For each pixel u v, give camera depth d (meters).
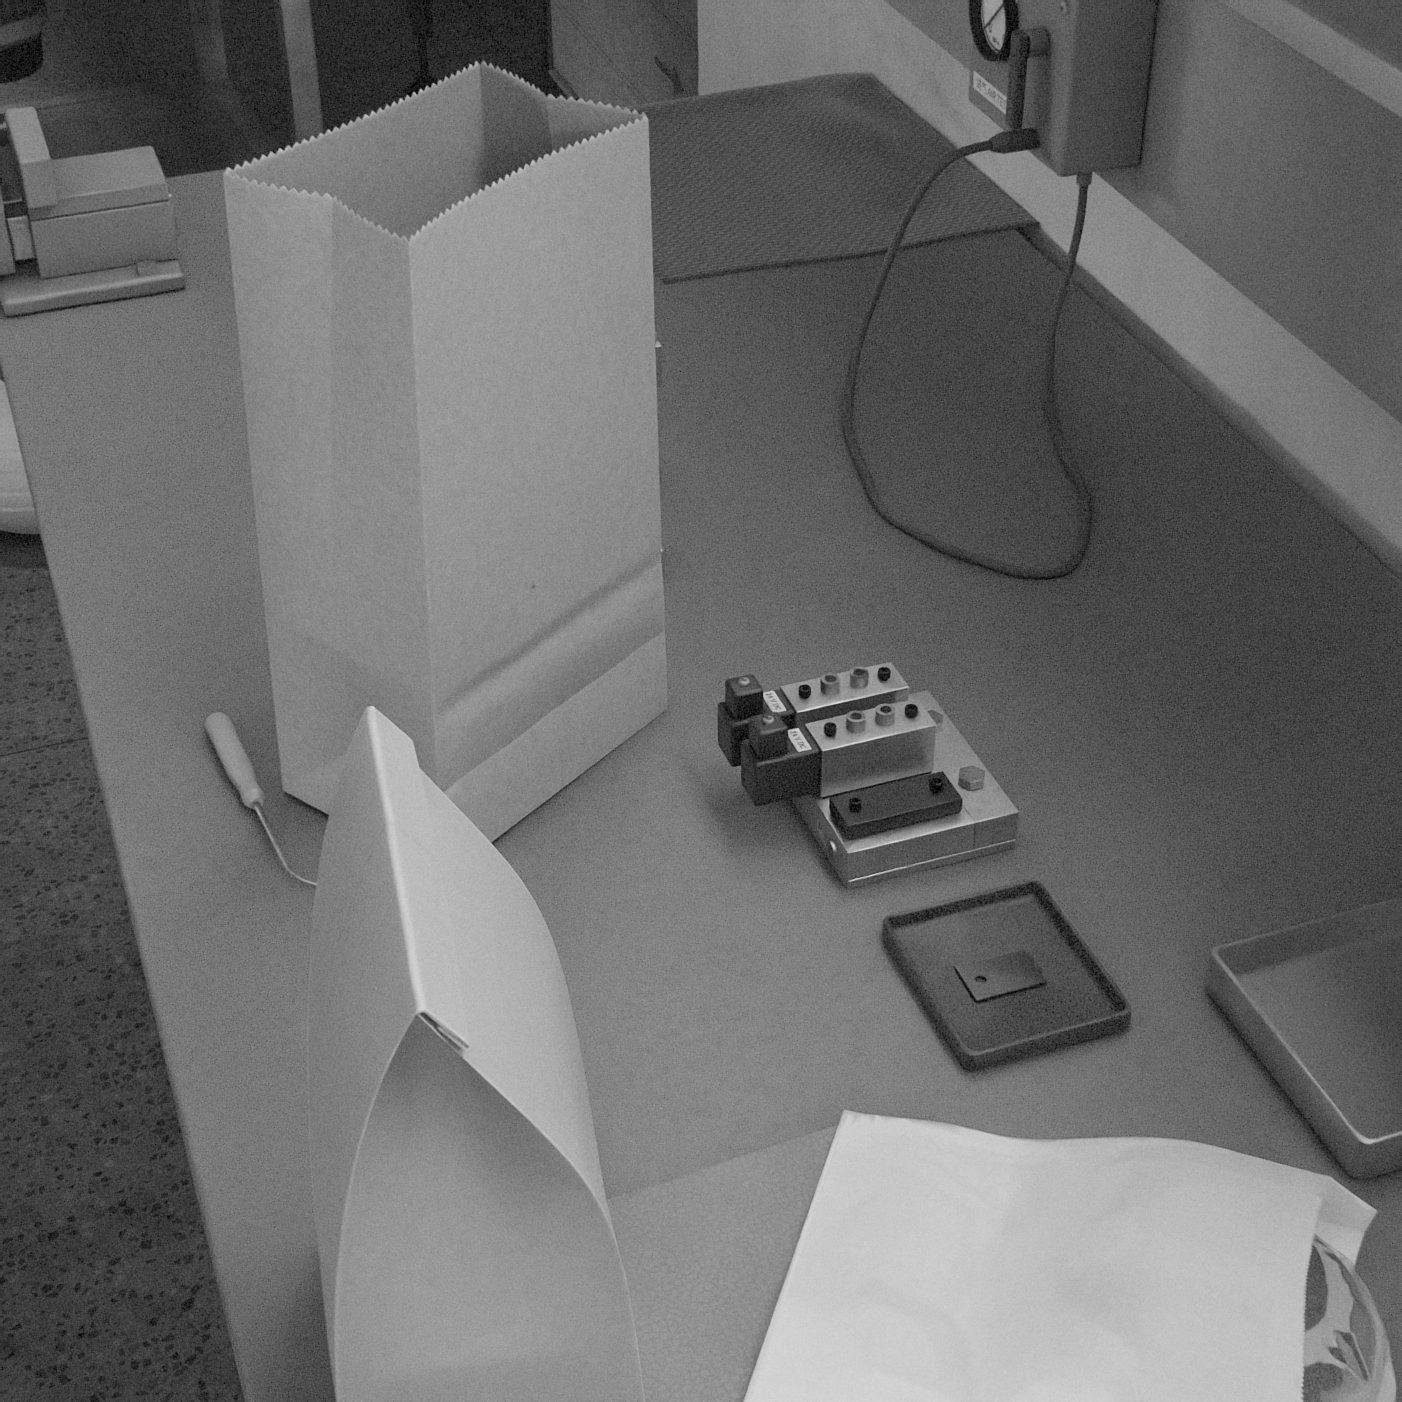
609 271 1.085
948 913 1.115
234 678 1.288
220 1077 1.040
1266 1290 0.864
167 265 1.681
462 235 0.988
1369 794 1.194
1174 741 1.232
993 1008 1.066
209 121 3.467
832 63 2.083
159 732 1.248
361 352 1.000
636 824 1.181
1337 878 1.141
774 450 1.484
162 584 1.366
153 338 1.619
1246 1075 1.034
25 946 2.316
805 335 1.612
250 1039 1.059
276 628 1.129
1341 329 1.318
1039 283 1.673
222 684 1.284
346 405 1.023
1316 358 1.431
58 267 1.662
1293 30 1.095
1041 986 1.077
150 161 1.683
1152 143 1.478
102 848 2.438
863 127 1.868
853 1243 0.942
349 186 1.069
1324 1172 0.987
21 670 2.701
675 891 1.139
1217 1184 0.914
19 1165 2.080
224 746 1.217
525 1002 0.792
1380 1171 0.982
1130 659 1.293
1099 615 1.329
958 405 1.529
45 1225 2.024
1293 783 1.202
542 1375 0.805
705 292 1.667
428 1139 0.766
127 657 1.306
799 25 2.140
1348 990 1.073
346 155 1.059
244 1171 0.994
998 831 1.151
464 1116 0.767
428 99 1.093
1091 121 1.466
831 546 1.391
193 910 1.131
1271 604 1.336
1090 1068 1.038
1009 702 1.262
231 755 1.210
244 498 1.444
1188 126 1.432
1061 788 1.201
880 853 1.131
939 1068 1.039
